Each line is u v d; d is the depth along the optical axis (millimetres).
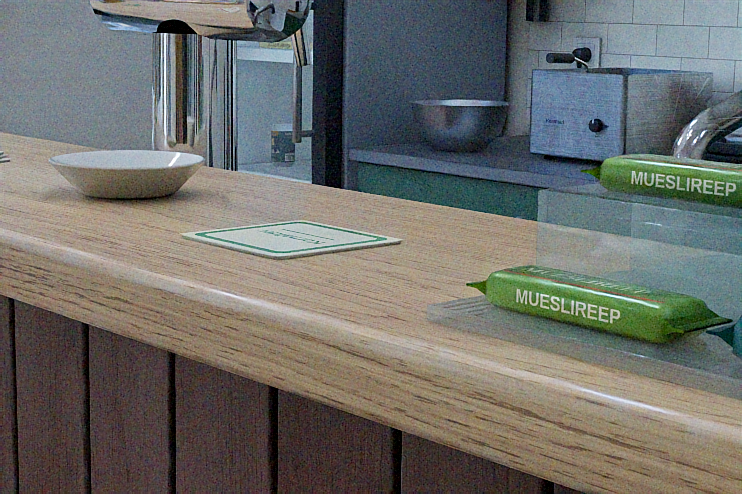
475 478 831
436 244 821
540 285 597
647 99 3072
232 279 709
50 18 3605
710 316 565
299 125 3396
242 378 993
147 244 804
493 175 3071
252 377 667
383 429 887
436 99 3484
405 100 3566
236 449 1007
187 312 699
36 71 3600
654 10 3455
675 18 3412
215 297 683
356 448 908
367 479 903
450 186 3193
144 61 3806
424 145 3497
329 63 3386
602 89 3062
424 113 3318
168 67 1262
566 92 3137
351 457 913
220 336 680
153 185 971
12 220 881
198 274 720
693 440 481
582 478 519
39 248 806
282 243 803
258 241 808
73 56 3663
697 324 554
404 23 3528
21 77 3575
